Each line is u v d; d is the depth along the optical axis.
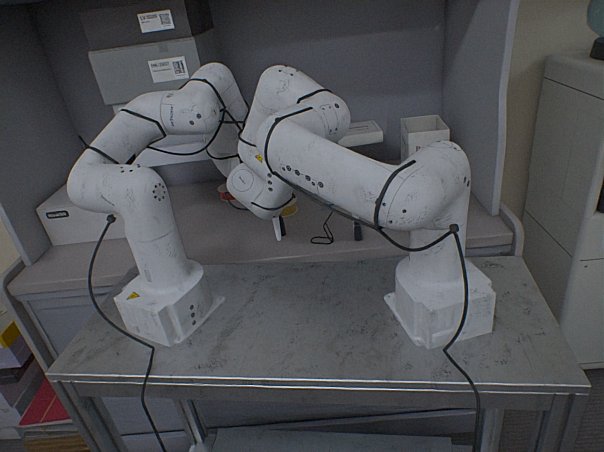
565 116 1.155
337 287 0.794
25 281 1.023
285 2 1.169
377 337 0.671
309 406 1.255
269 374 0.635
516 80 1.295
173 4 0.889
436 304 0.608
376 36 1.210
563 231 1.226
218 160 0.969
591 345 1.334
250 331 0.721
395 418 1.246
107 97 0.967
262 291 0.813
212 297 0.808
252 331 0.720
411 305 0.633
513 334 0.641
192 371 0.659
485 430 1.006
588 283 1.217
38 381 1.521
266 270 0.872
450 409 1.295
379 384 0.602
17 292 1.023
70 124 1.322
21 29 1.142
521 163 1.425
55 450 1.381
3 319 1.312
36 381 1.511
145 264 0.695
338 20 1.191
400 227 0.517
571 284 1.225
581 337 1.317
